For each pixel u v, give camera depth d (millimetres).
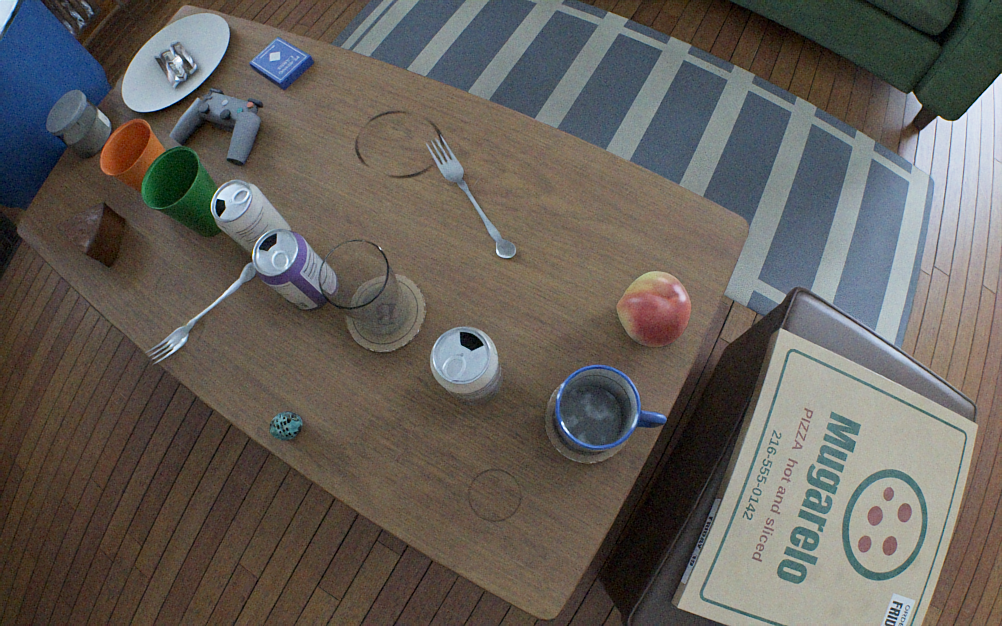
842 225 1137
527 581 579
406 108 759
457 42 1342
